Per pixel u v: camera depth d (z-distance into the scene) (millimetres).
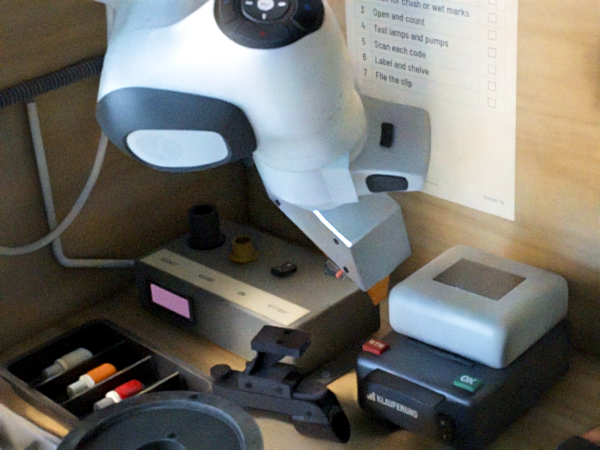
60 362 1192
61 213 1271
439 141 1215
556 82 1090
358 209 914
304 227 987
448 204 1240
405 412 1072
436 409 1044
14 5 1163
